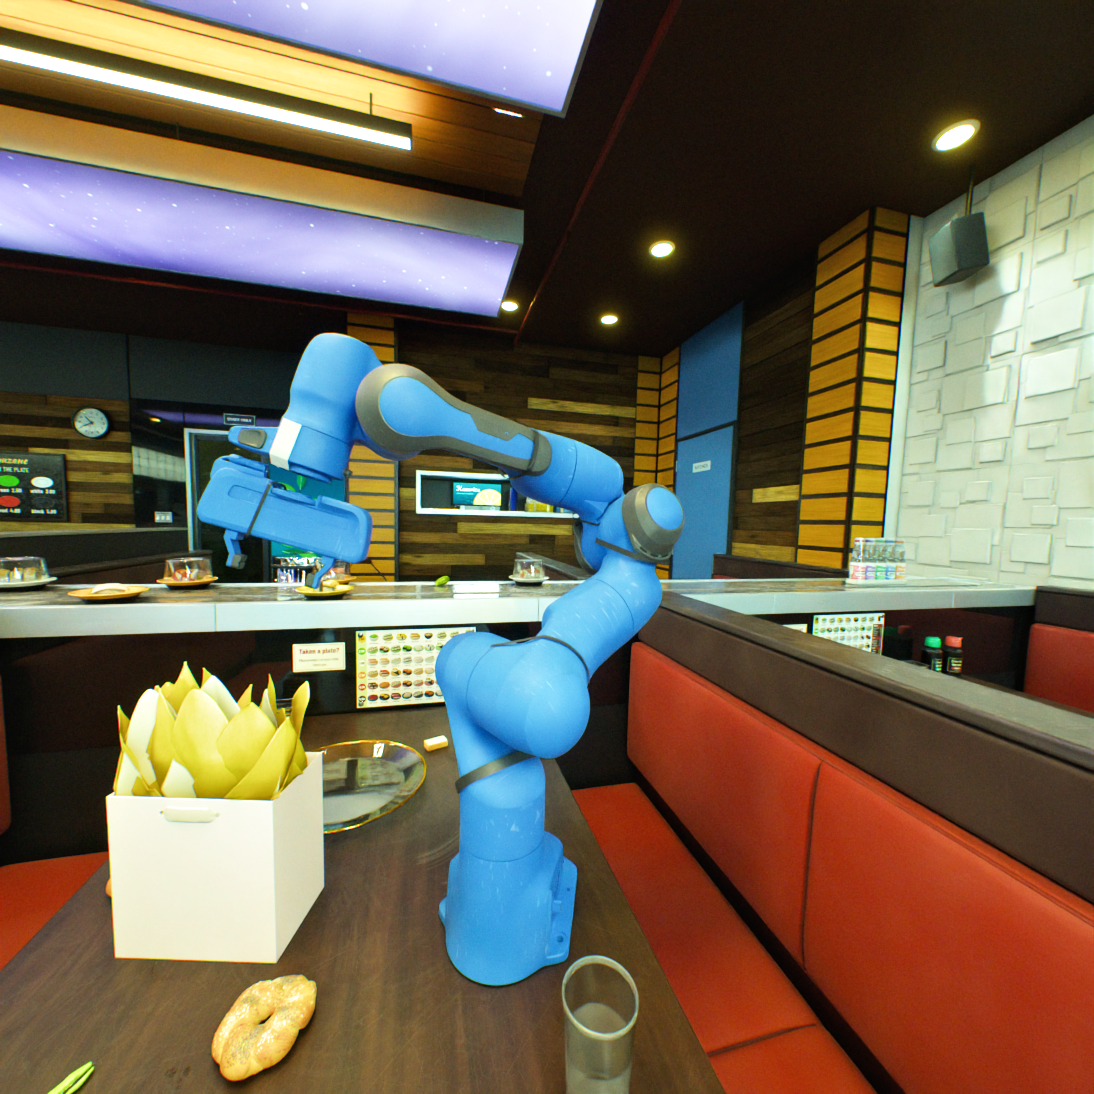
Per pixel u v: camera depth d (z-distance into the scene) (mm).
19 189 2006
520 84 1467
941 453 2368
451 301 2934
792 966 842
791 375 2944
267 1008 479
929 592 1741
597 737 1461
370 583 1576
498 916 531
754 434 3283
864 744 681
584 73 1720
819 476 2699
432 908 627
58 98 1862
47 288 3493
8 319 4082
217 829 533
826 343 2658
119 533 2019
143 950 546
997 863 505
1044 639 1831
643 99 1819
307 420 545
